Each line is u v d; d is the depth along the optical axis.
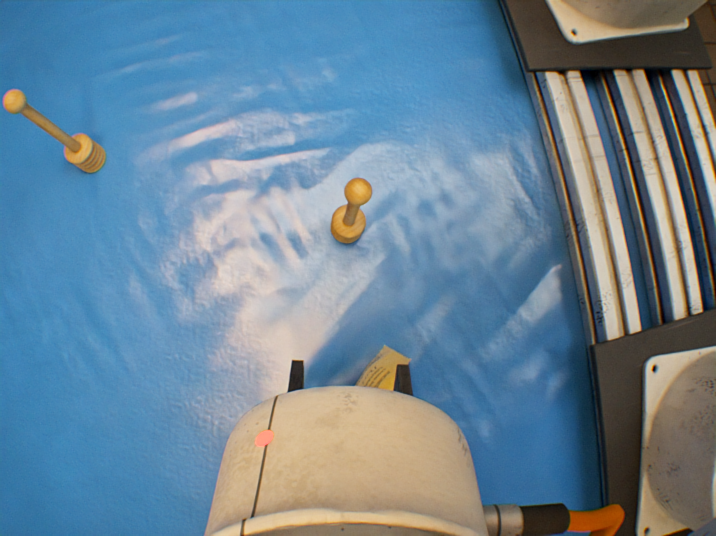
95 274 0.316
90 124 0.322
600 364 0.293
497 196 0.334
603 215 0.310
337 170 0.329
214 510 0.120
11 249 0.313
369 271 0.326
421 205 0.331
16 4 0.325
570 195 0.316
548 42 0.307
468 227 0.332
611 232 0.306
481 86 0.339
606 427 0.291
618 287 0.307
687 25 0.312
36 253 0.314
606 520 0.128
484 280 0.330
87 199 0.319
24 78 0.322
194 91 0.328
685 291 0.311
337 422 0.130
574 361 0.330
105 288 0.316
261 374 0.318
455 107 0.337
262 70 0.331
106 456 0.308
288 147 0.329
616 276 0.307
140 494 0.307
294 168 0.328
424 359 0.324
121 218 0.319
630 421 0.292
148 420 0.311
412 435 0.129
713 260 0.327
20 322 0.310
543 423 0.325
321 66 0.334
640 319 0.335
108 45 0.327
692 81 0.320
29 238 0.315
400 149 0.333
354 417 0.131
